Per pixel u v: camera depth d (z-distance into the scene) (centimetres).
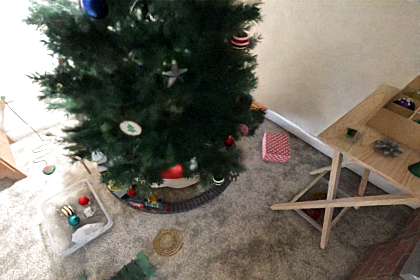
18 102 138.3
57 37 53.1
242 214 115.0
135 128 68.0
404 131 60.3
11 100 134.7
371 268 87.0
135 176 85.4
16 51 120.6
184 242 105.7
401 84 92.5
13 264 99.8
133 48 53.2
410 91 68.1
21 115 144.6
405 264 67.8
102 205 118.9
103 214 115.5
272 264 99.0
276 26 122.0
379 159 58.4
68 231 109.6
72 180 129.8
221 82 72.7
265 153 132.5
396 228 109.5
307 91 128.7
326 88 118.8
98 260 100.6
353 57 101.0
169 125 81.3
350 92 110.3
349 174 131.3
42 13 66.9
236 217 113.9
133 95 67.7
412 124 58.0
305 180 128.8
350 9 92.3
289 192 123.5
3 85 127.3
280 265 98.7
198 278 95.5
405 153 59.7
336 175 74.0
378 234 107.6
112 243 105.6
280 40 124.6
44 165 137.4
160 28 55.1
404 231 104.8
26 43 121.0
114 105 58.8
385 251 89.1
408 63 87.2
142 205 110.7
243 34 63.7
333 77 112.8
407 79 90.1
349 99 112.5
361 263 97.5
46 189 125.9
